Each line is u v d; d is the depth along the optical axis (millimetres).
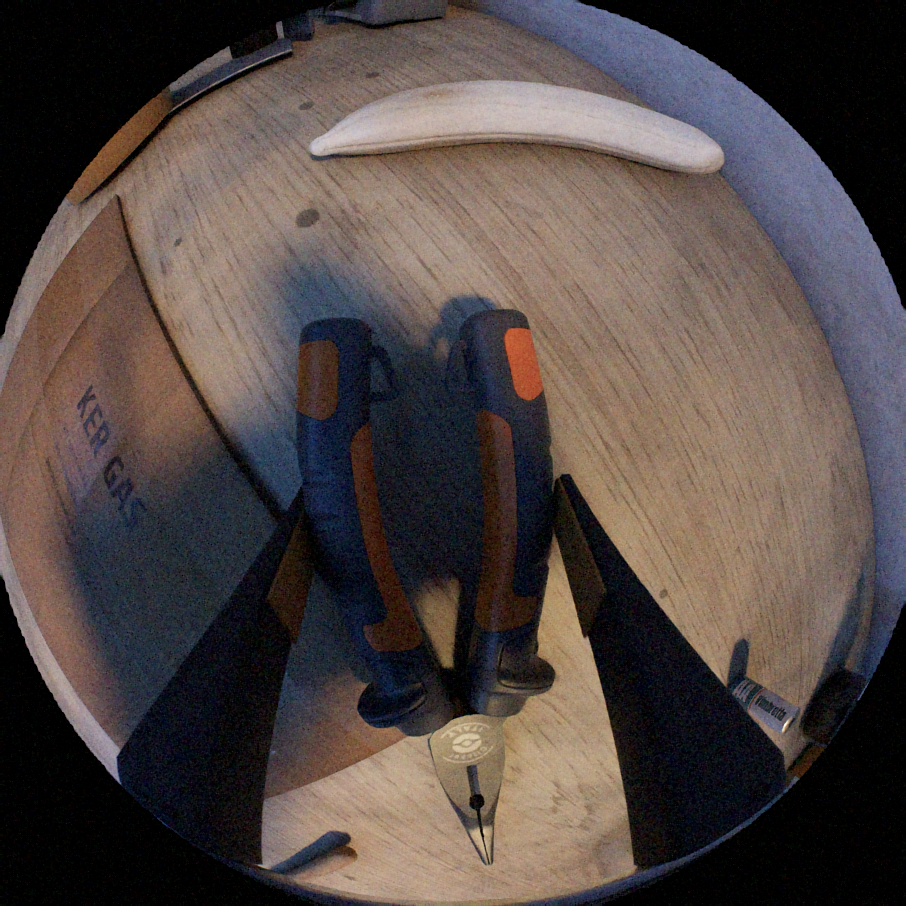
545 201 127
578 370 126
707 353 132
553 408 125
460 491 122
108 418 107
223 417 116
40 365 101
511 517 99
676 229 132
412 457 121
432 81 124
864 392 129
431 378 122
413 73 123
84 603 103
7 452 95
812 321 141
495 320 95
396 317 121
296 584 85
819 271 121
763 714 100
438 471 122
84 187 81
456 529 122
